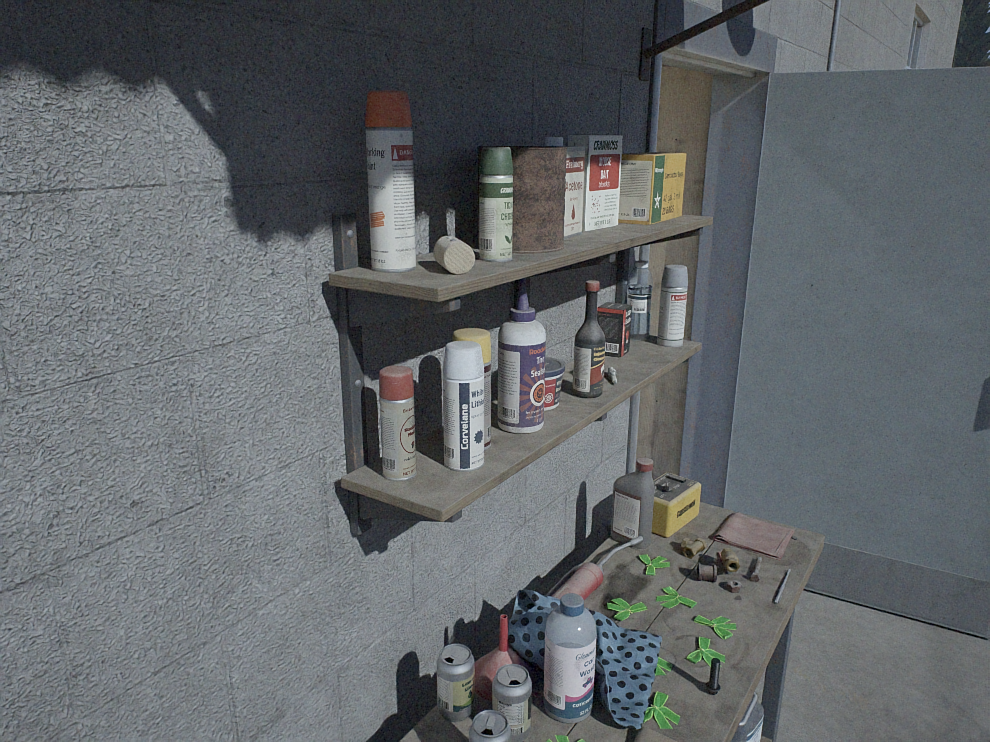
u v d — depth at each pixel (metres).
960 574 2.864
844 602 3.114
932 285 2.662
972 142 2.499
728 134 2.923
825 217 2.773
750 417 3.104
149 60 0.833
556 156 1.243
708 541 1.916
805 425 3.003
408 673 1.469
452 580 1.551
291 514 1.133
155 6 0.829
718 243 3.048
